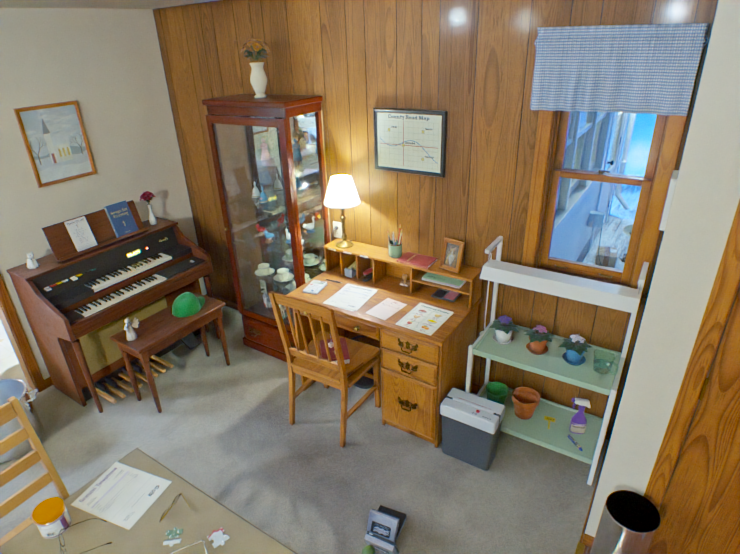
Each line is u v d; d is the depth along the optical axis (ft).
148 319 10.606
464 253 9.432
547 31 6.872
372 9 8.498
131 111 11.629
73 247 10.429
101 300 10.294
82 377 10.506
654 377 5.765
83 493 5.727
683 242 5.031
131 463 6.140
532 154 7.980
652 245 7.459
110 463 9.175
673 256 5.137
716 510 5.979
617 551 6.075
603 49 6.574
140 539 5.164
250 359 12.104
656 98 6.485
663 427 5.945
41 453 6.426
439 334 8.283
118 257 11.120
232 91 11.098
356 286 9.986
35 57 9.651
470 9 7.612
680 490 6.150
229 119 9.730
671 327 5.433
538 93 7.245
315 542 7.580
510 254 8.904
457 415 8.473
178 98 12.205
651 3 6.325
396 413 9.404
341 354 8.528
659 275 5.290
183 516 5.413
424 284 9.975
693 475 5.973
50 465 6.526
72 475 8.929
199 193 13.243
